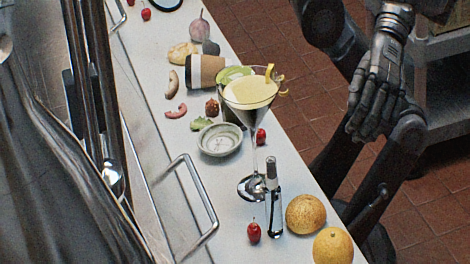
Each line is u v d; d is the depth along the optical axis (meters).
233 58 1.932
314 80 3.809
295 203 1.441
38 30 1.432
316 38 2.086
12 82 0.440
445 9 1.620
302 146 3.422
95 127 0.739
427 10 1.518
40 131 0.455
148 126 1.587
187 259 1.138
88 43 0.880
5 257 0.436
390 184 2.279
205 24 1.995
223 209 1.510
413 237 2.932
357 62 2.150
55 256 0.447
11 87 0.440
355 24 2.256
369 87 1.340
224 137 1.670
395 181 2.277
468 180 3.144
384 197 2.252
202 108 1.780
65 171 0.459
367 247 2.512
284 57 4.000
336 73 3.836
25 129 0.447
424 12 1.615
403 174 2.272
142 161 1.234
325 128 3.505
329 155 2.518
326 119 3.556
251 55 4.045
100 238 0.472
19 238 0.437
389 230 2.973
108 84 0.899
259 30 4.240
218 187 1.562
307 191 1.525
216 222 1.348
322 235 1.334
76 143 0.483
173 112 1.765
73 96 0.737
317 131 3.495
